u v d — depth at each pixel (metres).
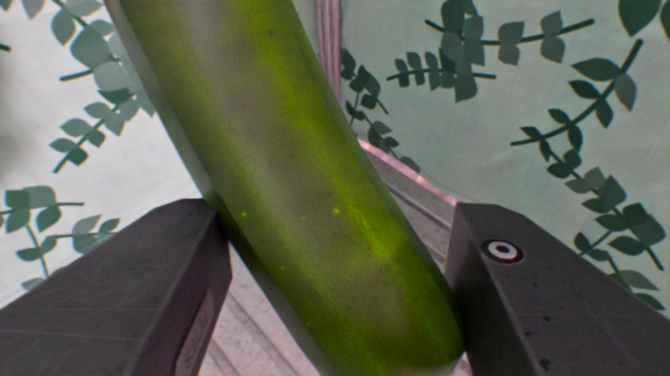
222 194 0.094
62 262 0.430
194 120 0.093
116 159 0.407
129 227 0.091
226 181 0.093
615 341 0.066
